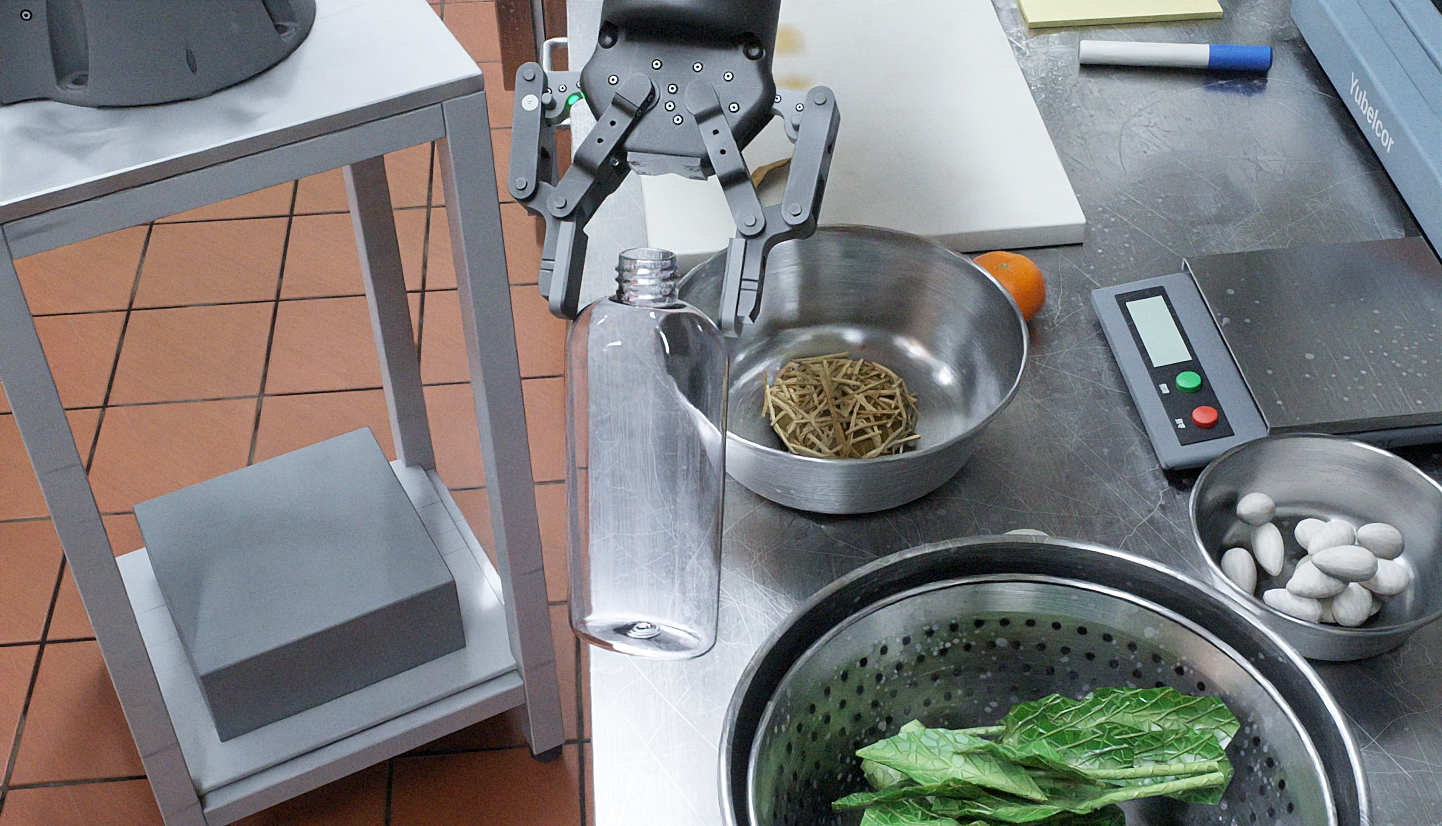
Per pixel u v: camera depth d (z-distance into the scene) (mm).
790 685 802
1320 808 754
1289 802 773
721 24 744
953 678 857
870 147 1231
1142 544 978
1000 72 1302
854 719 875
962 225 1164
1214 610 821
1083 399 1066
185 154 1301
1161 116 1291
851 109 1267
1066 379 1079
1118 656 843
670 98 760
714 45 760
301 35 1410
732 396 1066
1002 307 1029
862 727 839
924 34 1342
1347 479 974
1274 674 804
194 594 1765
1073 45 1364
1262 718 796
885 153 1226
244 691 1729
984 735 821
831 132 756
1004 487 1011
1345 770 755
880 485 957
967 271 1052
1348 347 1047
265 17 1374
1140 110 1297
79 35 1340
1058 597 845
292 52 1402
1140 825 838
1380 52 1258
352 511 1849
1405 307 1074
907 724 815
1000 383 1015
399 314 1912
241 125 1327
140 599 1897
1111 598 839
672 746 879
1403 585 919
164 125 1327
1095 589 838
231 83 1362
